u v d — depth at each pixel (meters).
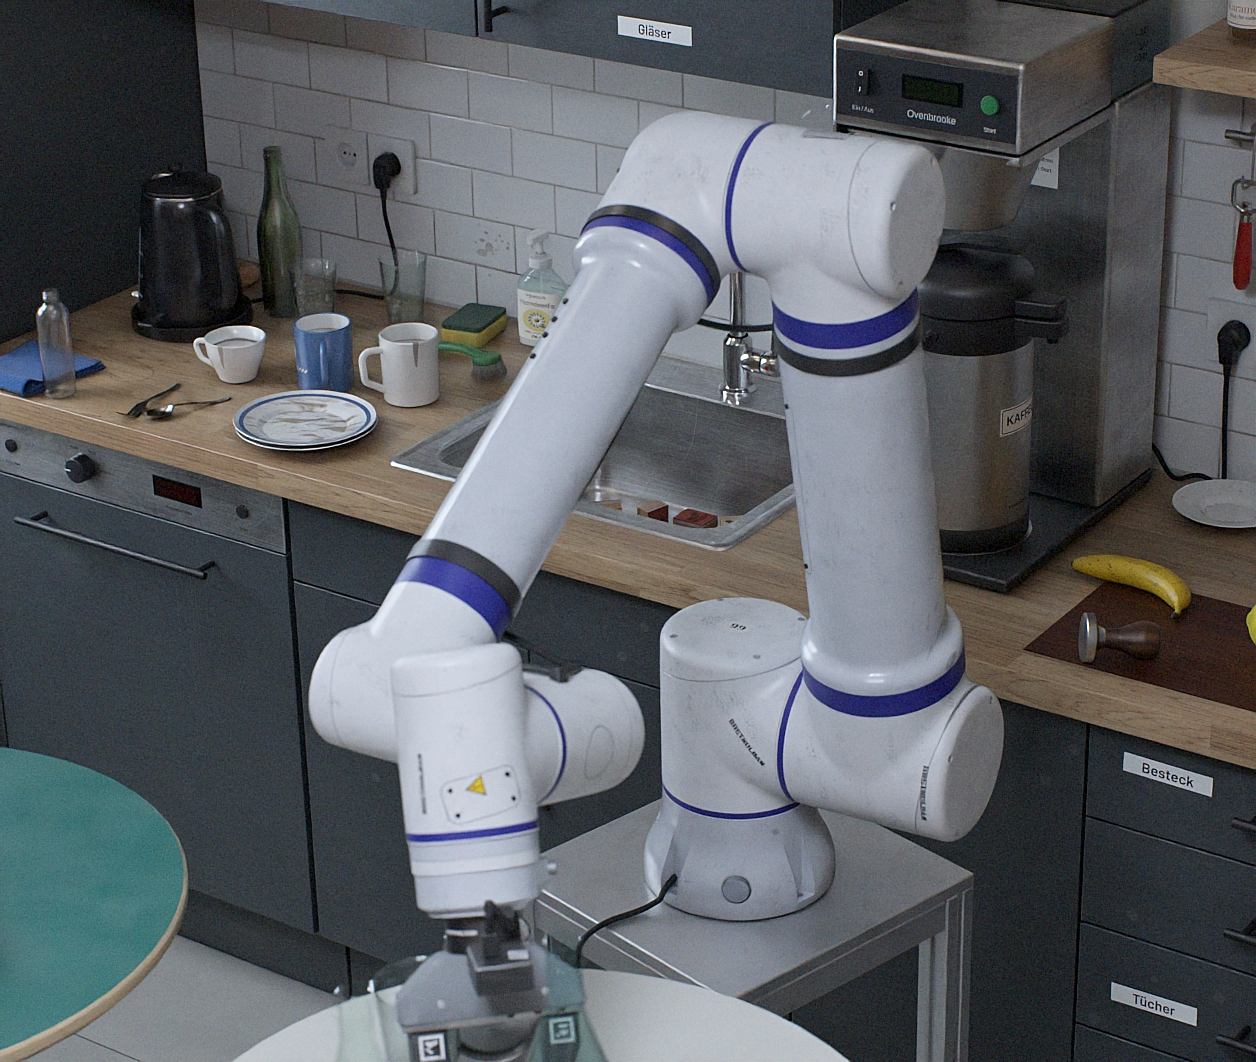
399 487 4.033
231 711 4.385
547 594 3.953
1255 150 3.742
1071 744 3.563
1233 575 3.737
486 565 2.510
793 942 3.083
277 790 4.390
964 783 2.990
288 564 4.214
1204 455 3.989
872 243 2.607
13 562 4.544
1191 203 3.868
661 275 2.657
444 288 4.639
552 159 4.430
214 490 4.238
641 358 2.640
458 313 4.523
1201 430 3.978
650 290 2.652
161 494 4.302
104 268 4.691
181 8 4.704
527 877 2.300
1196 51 3.625
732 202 2.666
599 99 4.342
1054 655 3.552
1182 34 3.801
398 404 4.279
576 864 3.229
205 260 4.502
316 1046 2.533
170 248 4.488
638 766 3.970
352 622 4.179
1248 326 3.872
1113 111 3.638
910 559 2.845
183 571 4.269
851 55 3.539
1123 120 3.666
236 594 4.290
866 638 2.888
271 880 4.469
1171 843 3.533
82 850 2.829
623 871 3.215
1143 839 3.553
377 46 4.542
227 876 4.523
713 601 3.146
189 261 4.494
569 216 4.450
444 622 2.482
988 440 3.700
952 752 2.946
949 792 2.960
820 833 3.163
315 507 4.139
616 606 3.892
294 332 4.308
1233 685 3.476
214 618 4.334
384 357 4.262
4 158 4.463
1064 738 3.566
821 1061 2.498
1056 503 3.888
